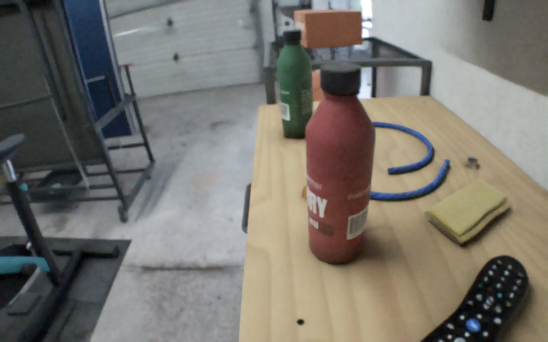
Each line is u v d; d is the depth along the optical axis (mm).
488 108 517
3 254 1007
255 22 3774
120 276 1400
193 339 1092
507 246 294
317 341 242
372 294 279
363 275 302
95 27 1555
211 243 1595
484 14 462
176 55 3978
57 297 1194
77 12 1490
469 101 587
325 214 283
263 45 4002
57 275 1225
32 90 1357
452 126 591
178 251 1554
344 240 296
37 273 1024
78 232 1719
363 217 290
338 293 286
